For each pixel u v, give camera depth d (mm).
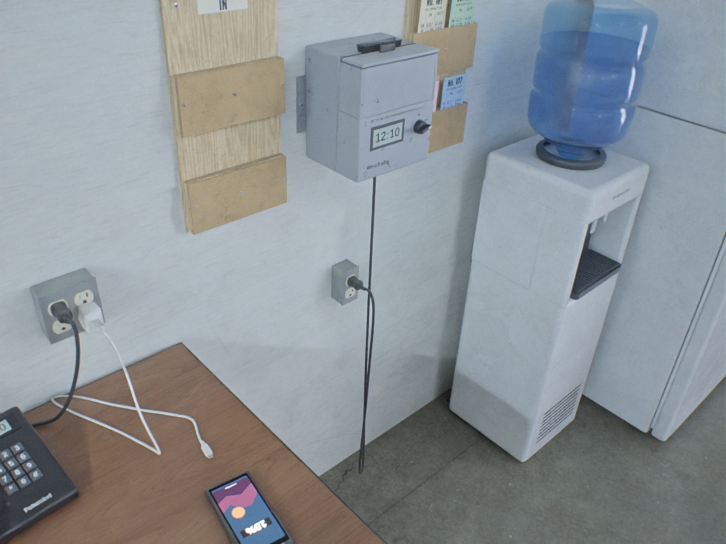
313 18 1271
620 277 2048
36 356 1175
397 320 1945
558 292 1731
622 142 1888
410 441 2160
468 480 2033
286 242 1488
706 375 2133
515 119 1912
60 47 976
